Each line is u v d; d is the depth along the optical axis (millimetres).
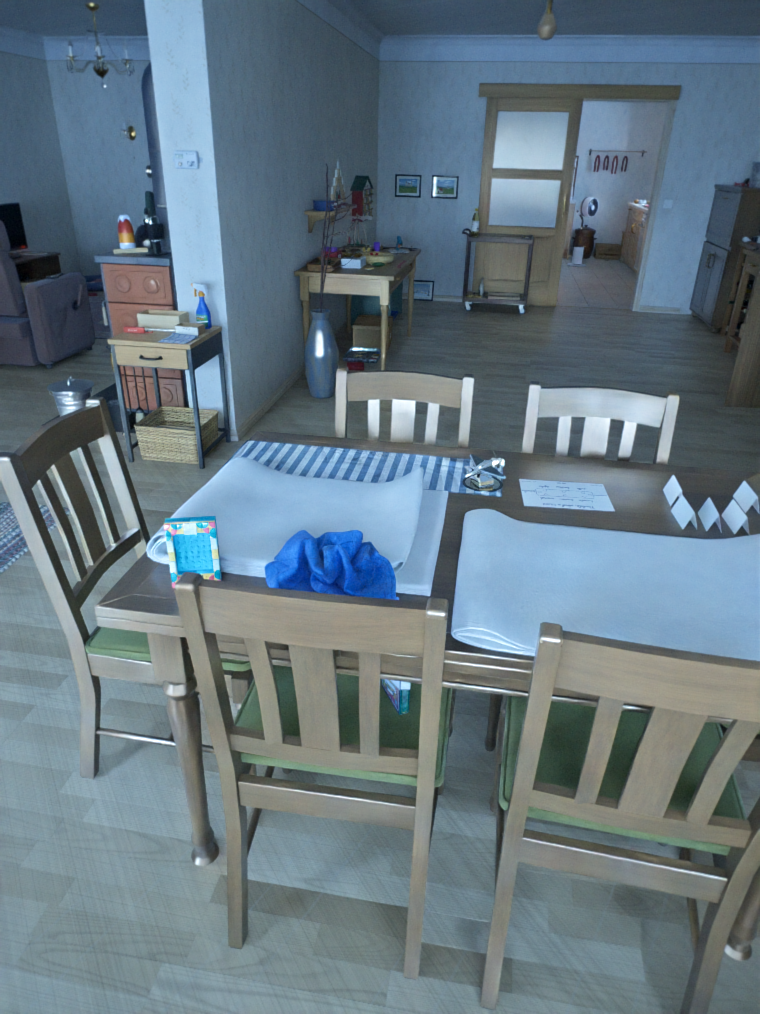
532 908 1528
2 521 3044
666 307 7516
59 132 7768
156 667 1334
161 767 1857
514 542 1404
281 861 1618
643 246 7320
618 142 10945
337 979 1388
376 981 1386
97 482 1727
